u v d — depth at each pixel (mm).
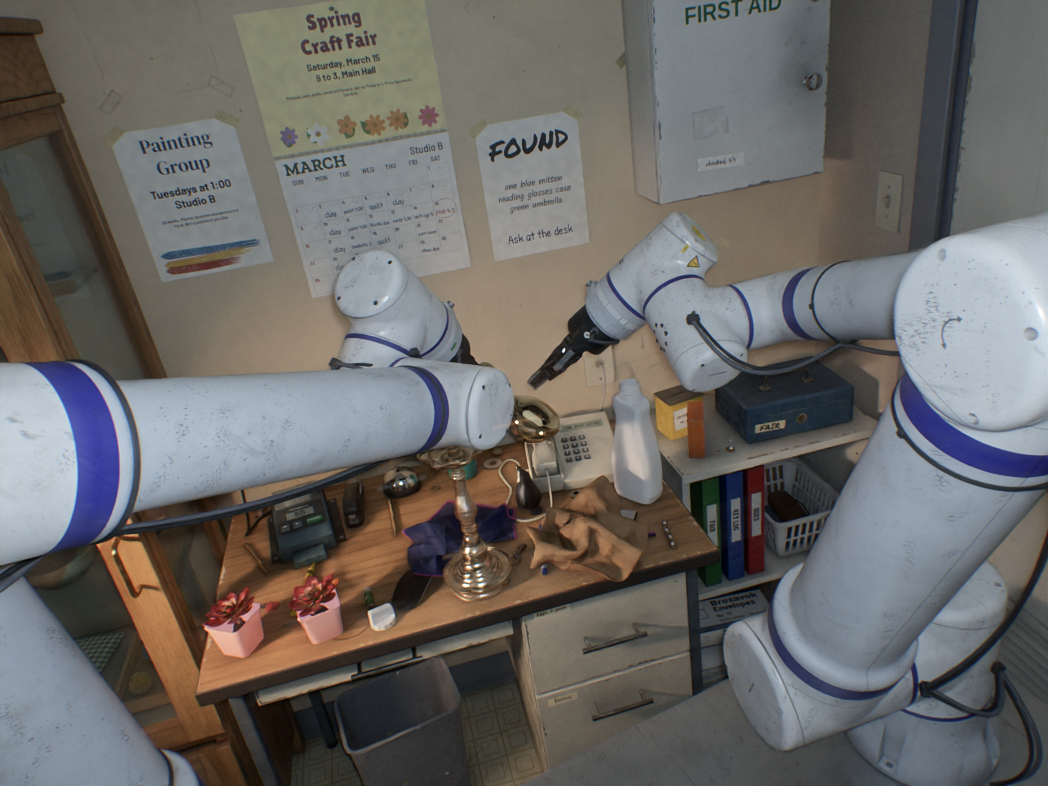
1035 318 447
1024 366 460
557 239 1655
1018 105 1204
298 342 1616
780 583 904
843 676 825
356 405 709
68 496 470
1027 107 1190
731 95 1467
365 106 1457
